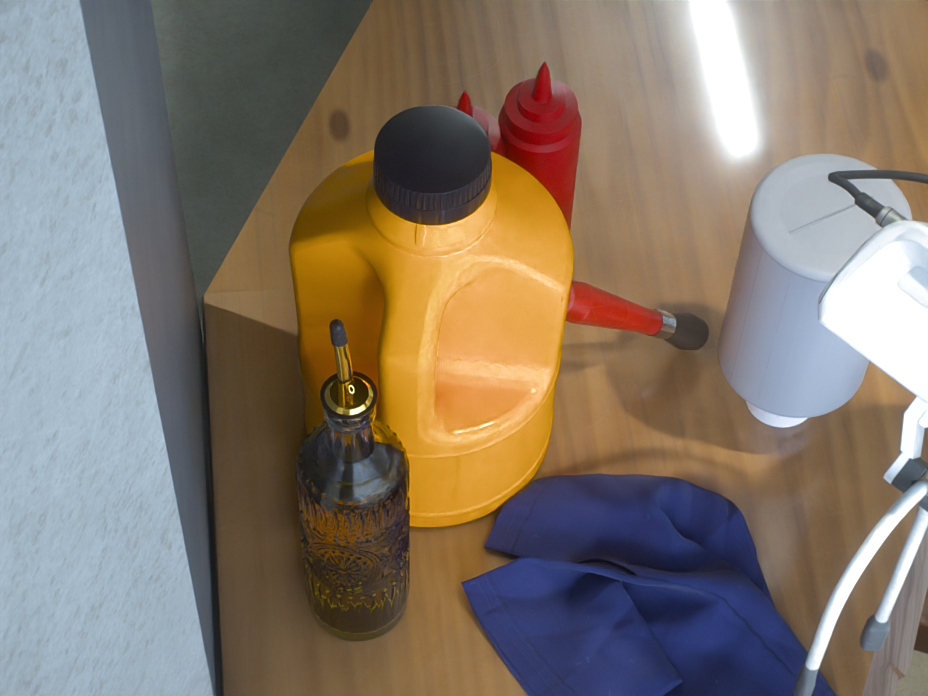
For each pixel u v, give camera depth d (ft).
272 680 4.320
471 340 4.212
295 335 4.800
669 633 4.349
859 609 4.438
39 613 3.056
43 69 2.475
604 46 5.312
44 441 2.857
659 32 5.342
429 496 4.391
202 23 9.492
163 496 3.461
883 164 5.114
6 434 2.717
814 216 4.151
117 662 3.505
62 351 2.816
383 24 5.340
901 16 5.386
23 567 2.932
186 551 3.716
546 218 4.100
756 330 4.308
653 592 4.420
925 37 5.348
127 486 3.263
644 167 5.095
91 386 2.967
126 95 3.158
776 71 5.275
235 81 9.304
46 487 2.920
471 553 4.494
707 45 5.320
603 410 4.703
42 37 2.445
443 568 4.472
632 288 4.893
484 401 4.261
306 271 4.149
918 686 7.736
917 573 4.538
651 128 5.164
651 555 4.439
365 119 5.163
